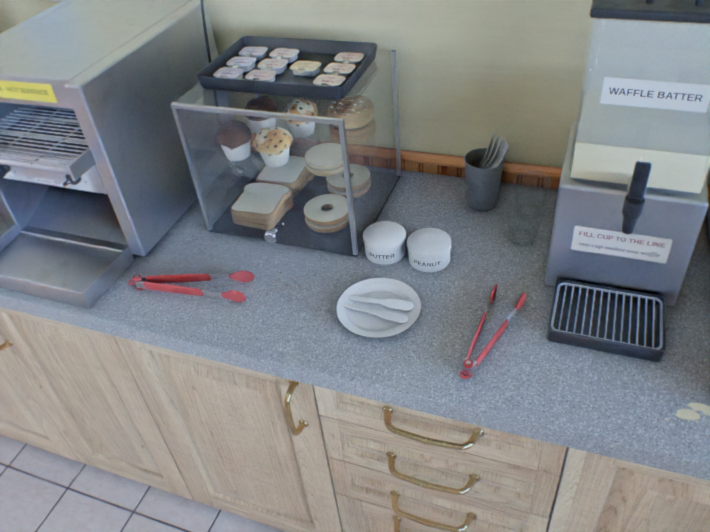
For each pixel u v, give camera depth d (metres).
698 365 0.979
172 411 1.405
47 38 1.238
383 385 1.004
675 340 1.021
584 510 1.095
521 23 1.173
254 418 1.296
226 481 1.552
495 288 1.128
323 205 1.323
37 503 1.909
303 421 1.227
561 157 1.319
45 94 1.110
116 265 1.252
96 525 1.839
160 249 1.325
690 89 0.848
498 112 1.304
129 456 1.671
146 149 1.232
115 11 1.328
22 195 1.376
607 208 0.998
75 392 1.528
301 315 1.140
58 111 1.303
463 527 1.220
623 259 1.048
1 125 1.295
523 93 1.259
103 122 1.110
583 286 1.098
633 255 1.036
